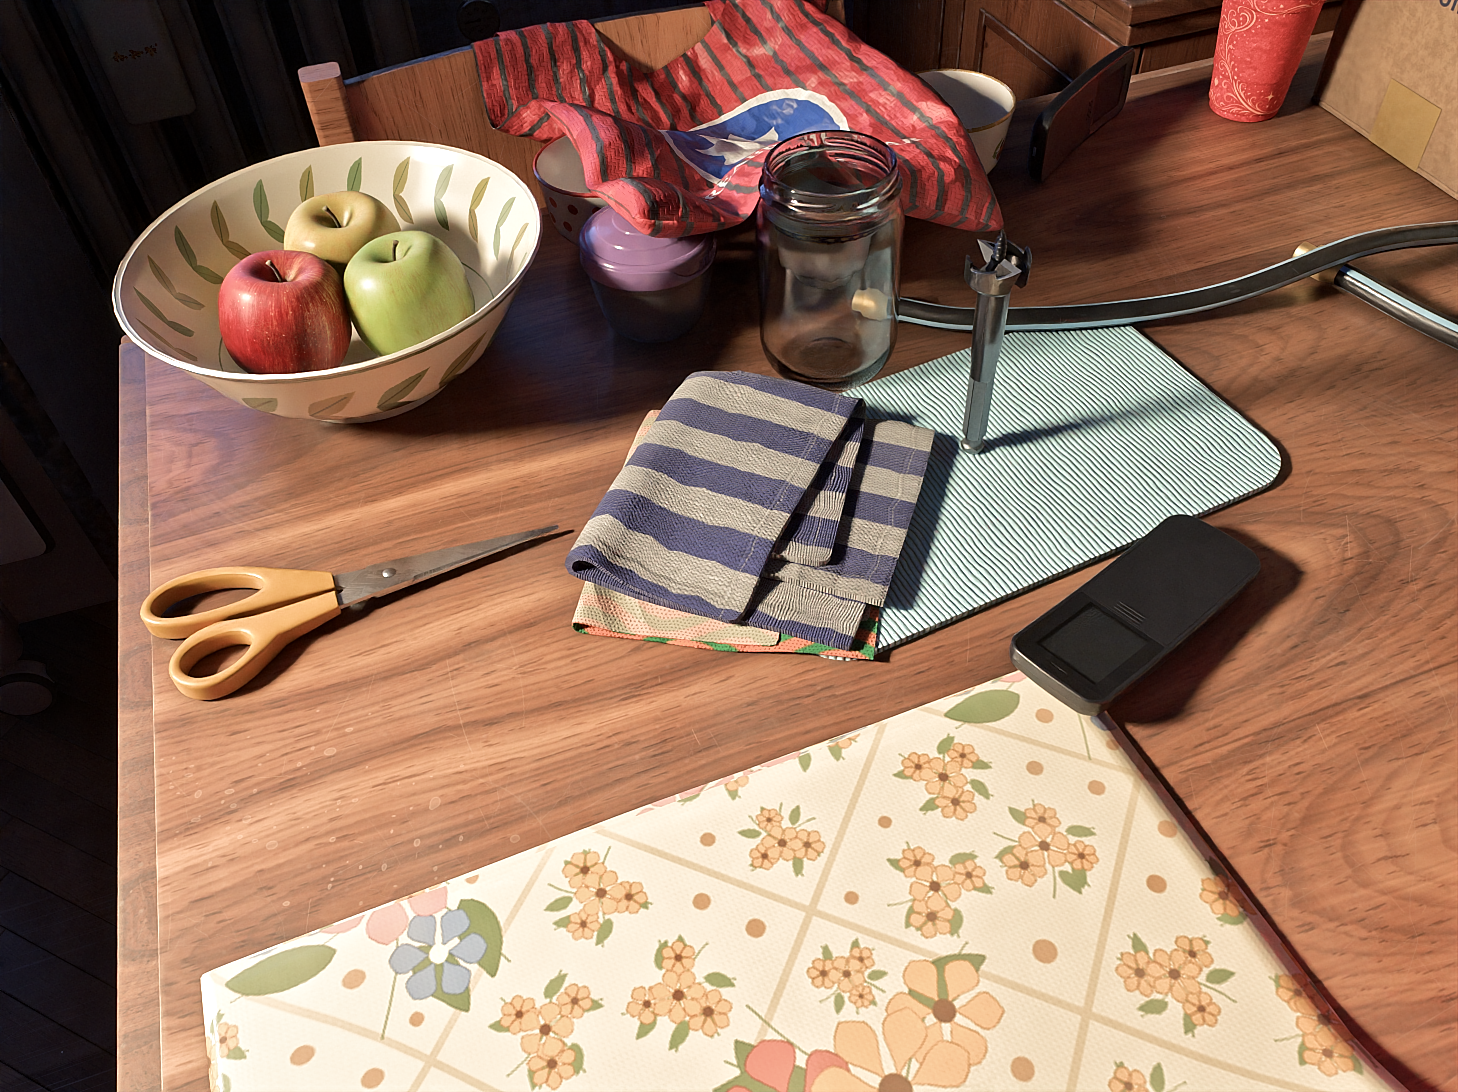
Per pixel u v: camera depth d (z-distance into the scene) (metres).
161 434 0.667
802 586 0.552
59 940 1.264
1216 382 0.657
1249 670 0.522
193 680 0.528
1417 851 0.460
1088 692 0.492
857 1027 0.419
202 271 0.682
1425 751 0.490
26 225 1.389
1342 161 0.810
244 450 0.654
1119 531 0.577
